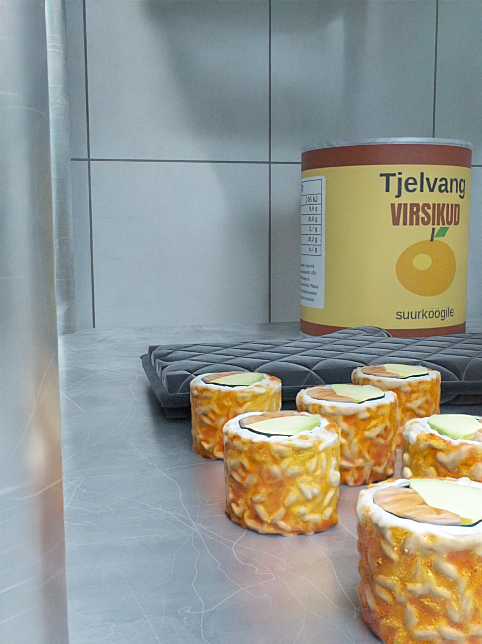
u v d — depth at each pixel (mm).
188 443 351
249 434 248
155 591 208
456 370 409
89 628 189
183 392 380
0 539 125
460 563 168
